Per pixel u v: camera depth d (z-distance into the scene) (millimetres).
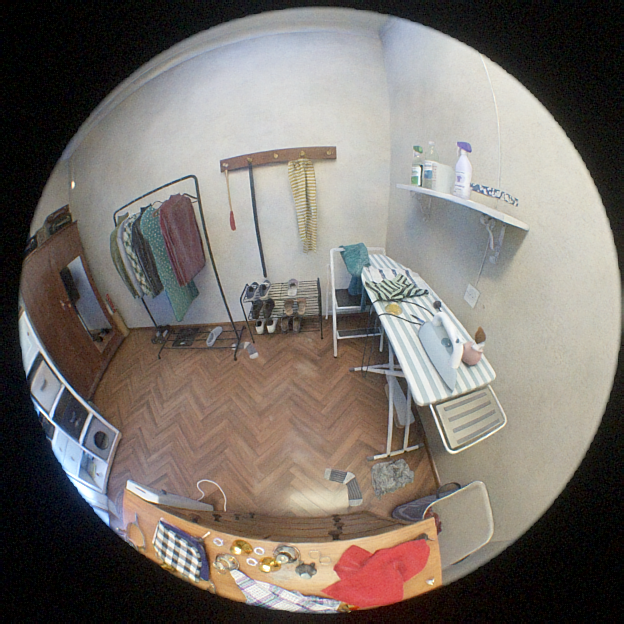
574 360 198
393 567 121
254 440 1168
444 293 965
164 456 919
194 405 1345
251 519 540
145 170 1028
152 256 1201
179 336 1980
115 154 750
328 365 1714
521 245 416
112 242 924
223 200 1398
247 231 1594
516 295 476
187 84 584
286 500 831
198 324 2138
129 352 1745
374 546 191
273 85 819
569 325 234
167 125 822
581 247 153
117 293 1727
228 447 1101
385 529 283
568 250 211
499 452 437
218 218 1485
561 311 270
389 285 975
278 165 1287
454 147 586
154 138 856
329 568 148
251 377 1615
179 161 1092
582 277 170
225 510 705
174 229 1081
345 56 628
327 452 1111
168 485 733
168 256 1191
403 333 751
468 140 478
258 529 357
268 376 1628
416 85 556
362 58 634
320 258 1813
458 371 578
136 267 1101
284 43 480
